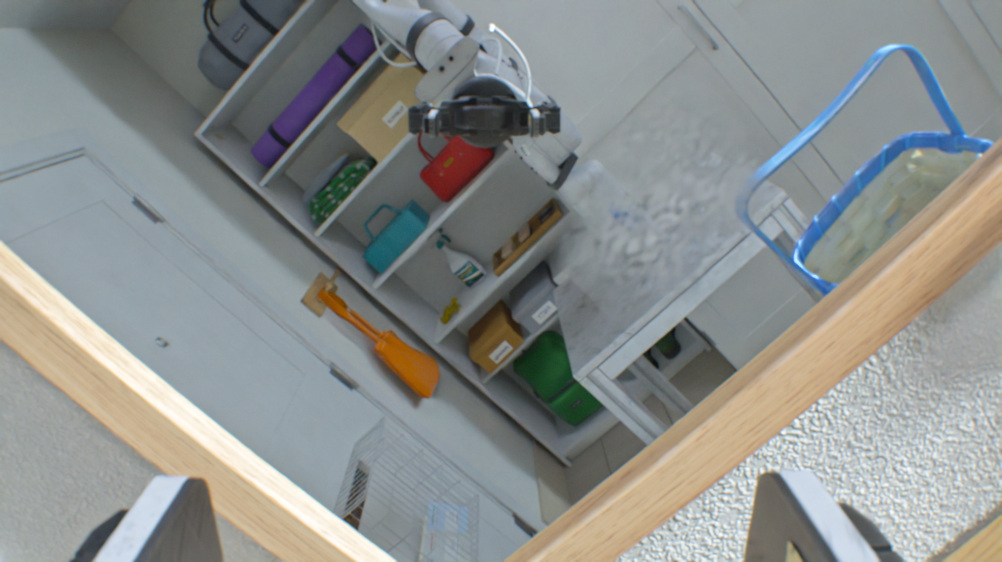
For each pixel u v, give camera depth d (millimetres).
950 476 442
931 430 429
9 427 422
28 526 449
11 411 418
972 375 416
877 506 448
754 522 104
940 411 424
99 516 445
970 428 429
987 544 429
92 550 87
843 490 443
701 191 360
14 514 445
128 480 435
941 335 406
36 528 449
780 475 98
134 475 433
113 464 431
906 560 466
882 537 89
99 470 432
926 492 446
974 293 397
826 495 93
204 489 100
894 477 441
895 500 447
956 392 420
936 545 462
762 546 101
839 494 444
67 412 418
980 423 428
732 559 460
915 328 404
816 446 431
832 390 417
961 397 421
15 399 415
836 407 422
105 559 80
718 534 453
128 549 82
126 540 84
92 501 441
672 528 450
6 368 407
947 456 436
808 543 86
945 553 465
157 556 84
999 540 424
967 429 430
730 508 446
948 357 411
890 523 454
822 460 435
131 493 438
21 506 443
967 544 440
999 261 390
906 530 456
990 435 432
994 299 399
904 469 439
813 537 85
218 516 444
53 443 426
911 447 433
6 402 415
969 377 416
